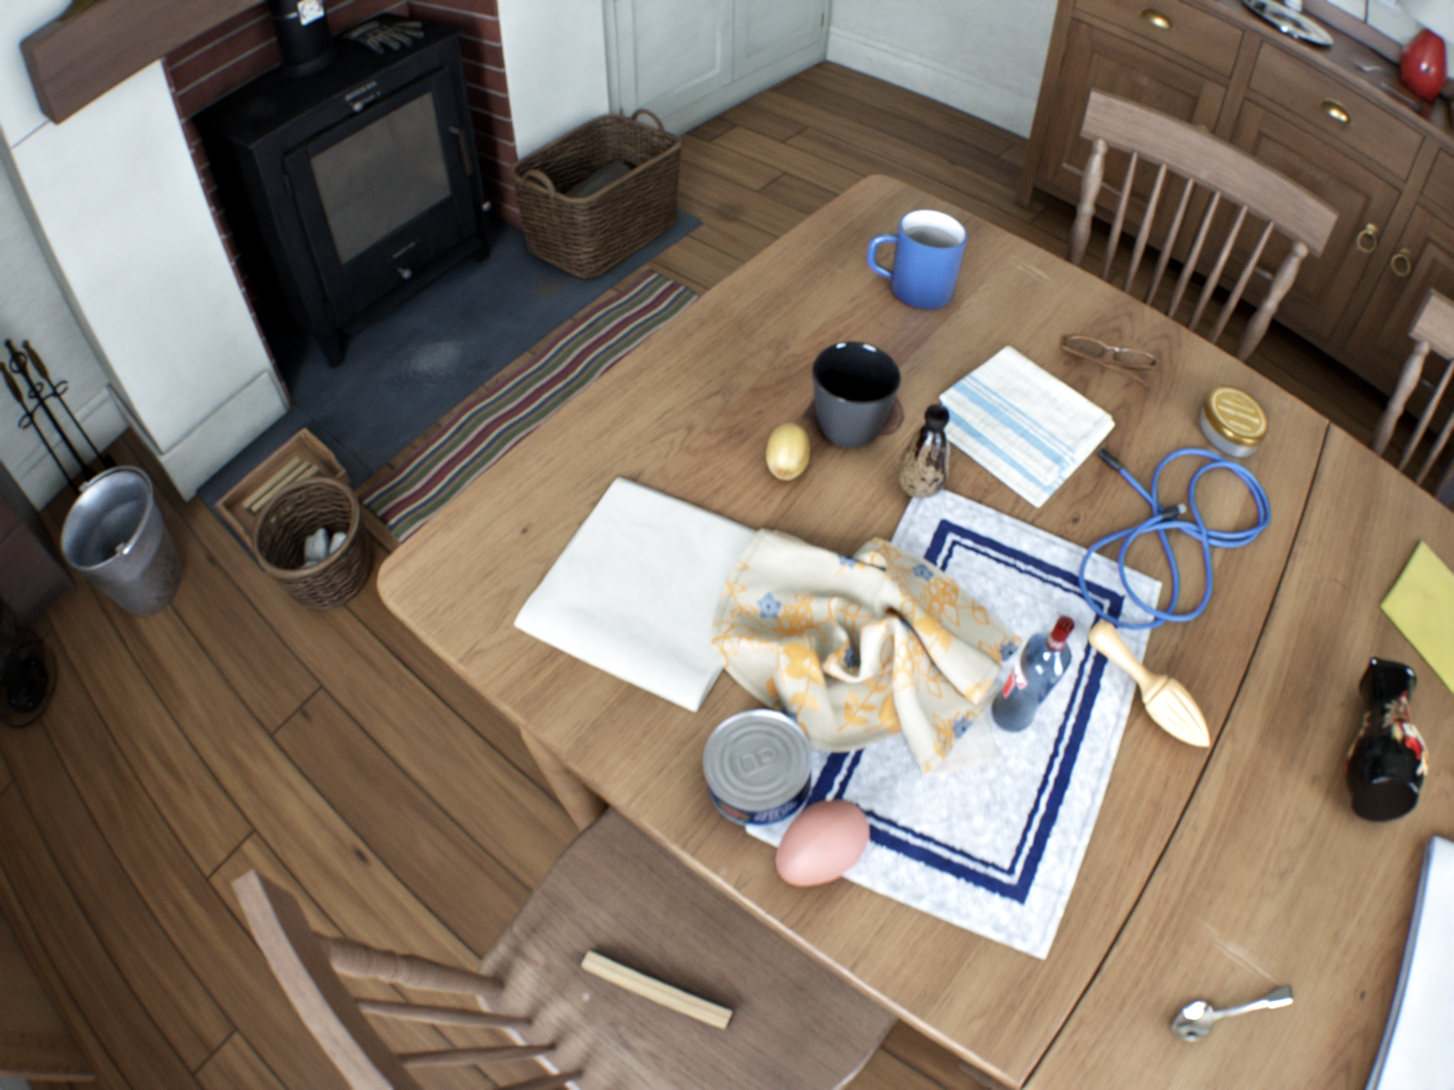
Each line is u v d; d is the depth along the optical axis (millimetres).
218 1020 1203
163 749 1492
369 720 1559
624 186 2101
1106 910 667
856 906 676
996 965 645
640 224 2245
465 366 2059
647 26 2277
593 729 762
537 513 890
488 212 2421
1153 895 671
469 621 819
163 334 1574
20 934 1217
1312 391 2124
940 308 1078
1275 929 642
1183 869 683
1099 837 705
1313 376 2161
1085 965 640
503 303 2189
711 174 2556
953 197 2526
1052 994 628
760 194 2495
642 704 776
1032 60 2566
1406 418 2095
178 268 1522
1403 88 1539
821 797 726
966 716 765
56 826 1367
